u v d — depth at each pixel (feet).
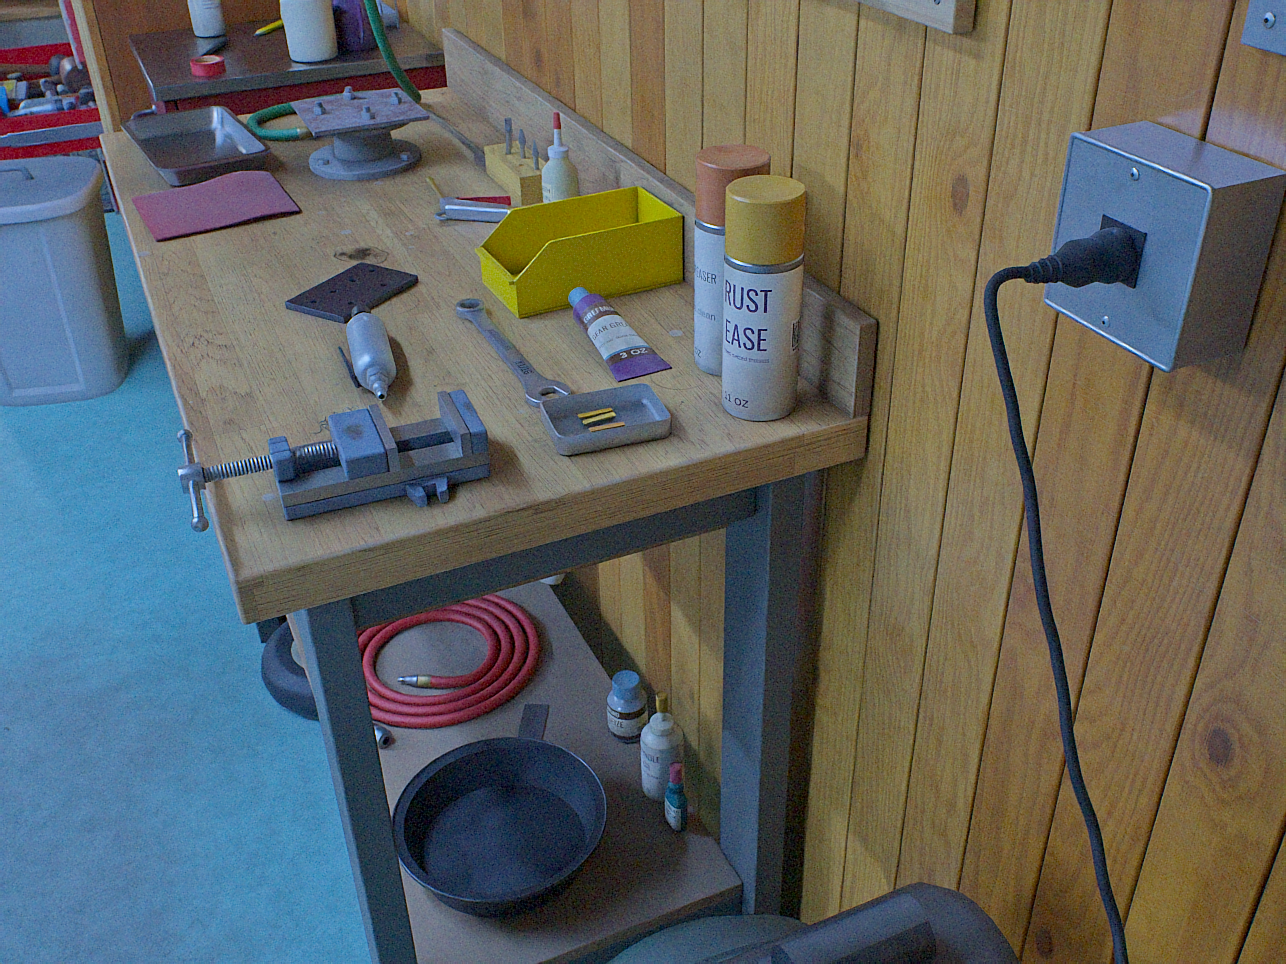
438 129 5.992
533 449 3.488
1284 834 2.572
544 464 3.421
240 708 6.843
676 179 4.456
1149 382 2.604
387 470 3.229
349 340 3.904
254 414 3.683
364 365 3.720
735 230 3.323
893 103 3.171
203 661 7.178
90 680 7.057
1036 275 2.238
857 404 3.578
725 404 3.642
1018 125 2.766
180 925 5.652
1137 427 2.662
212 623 7.467
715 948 3.644
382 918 4.027
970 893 3.773
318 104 5.387
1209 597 2.582
